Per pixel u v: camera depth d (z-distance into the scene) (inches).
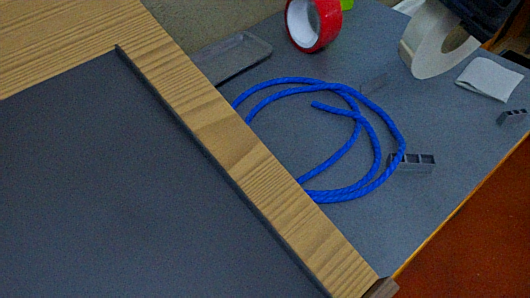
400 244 19.07
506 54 76.15
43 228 10.81
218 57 27.97
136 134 12.38
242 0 29.23
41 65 12.35
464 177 21.52
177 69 13.59
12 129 11.43
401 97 25.51
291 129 23.83
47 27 12.82
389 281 12.44
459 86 26.14
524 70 27.12
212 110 13.44
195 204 12.16
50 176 11.30
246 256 12.06
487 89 25.57
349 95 25.05
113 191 11.63
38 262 10.52
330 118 24.38
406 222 19.82
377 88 26.07
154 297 11.00
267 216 12.74
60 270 10.59
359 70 27.23
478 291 55.41
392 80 26.56
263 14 31.76
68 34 12.93
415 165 21.18
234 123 13.51
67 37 12.89
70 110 12.07
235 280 11.74
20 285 10.24
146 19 13.91
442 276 56.80
